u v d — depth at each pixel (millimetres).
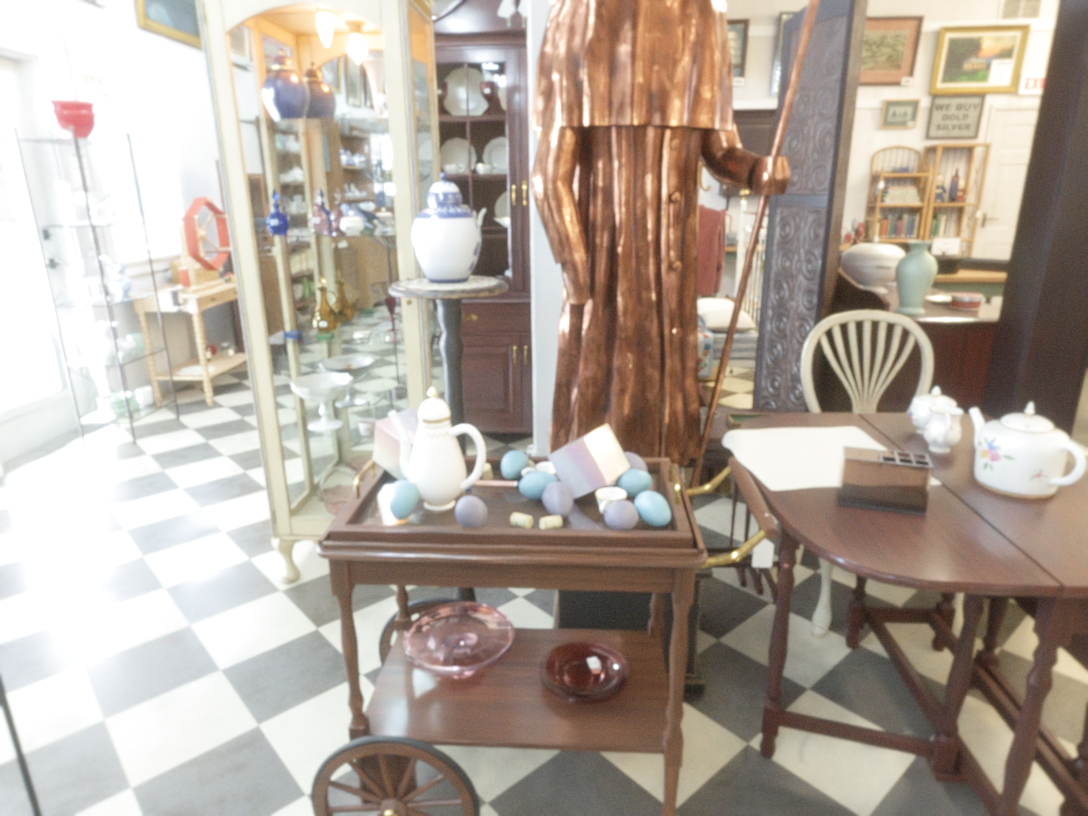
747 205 7191
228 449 3872
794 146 2868
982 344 2463
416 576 1305
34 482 3458
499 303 3566
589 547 1251
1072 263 2071
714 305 4740
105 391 4310
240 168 2103
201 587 2527
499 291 1705
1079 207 2023
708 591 2469
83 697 1983
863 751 1766
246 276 2203
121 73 4558
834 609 2357
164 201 5034
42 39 3758
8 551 2795
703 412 2480
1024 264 2176
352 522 1349
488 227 3568
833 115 2651
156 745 1808
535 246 2253
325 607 2398
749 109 6656
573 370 1827
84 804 1636
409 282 1777
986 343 2461
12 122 3711
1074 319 2119
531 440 3962
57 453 3839
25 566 2681
